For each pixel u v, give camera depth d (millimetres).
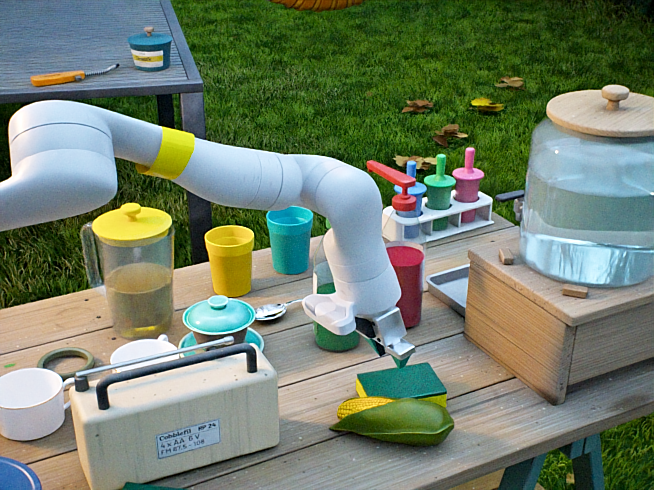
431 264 1654
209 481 1165
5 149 3919
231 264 1513
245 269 1531
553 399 1296
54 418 1236
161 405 1107
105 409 1090
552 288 1280
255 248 3244
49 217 941
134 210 1362
